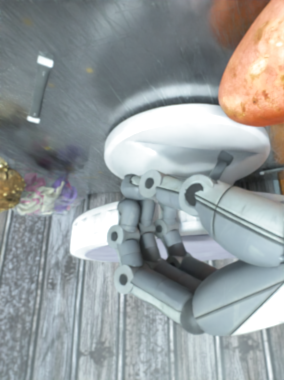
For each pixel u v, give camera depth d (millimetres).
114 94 296
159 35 229
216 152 372
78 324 522
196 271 182
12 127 342
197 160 358
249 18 219
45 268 565
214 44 241
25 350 513
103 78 272
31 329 525
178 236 201
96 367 495
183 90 296
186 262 189
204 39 235
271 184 604
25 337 521
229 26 225
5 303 546
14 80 267
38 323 528
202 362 490
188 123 312
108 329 516
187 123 312
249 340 497
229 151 379
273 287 107
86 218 276
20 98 292
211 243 290
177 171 347
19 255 579
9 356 511
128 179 178
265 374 477
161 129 320
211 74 276
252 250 109
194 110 307
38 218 606
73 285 549
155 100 310
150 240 187
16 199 386
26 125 339
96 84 279
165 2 202
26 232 596
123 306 530
